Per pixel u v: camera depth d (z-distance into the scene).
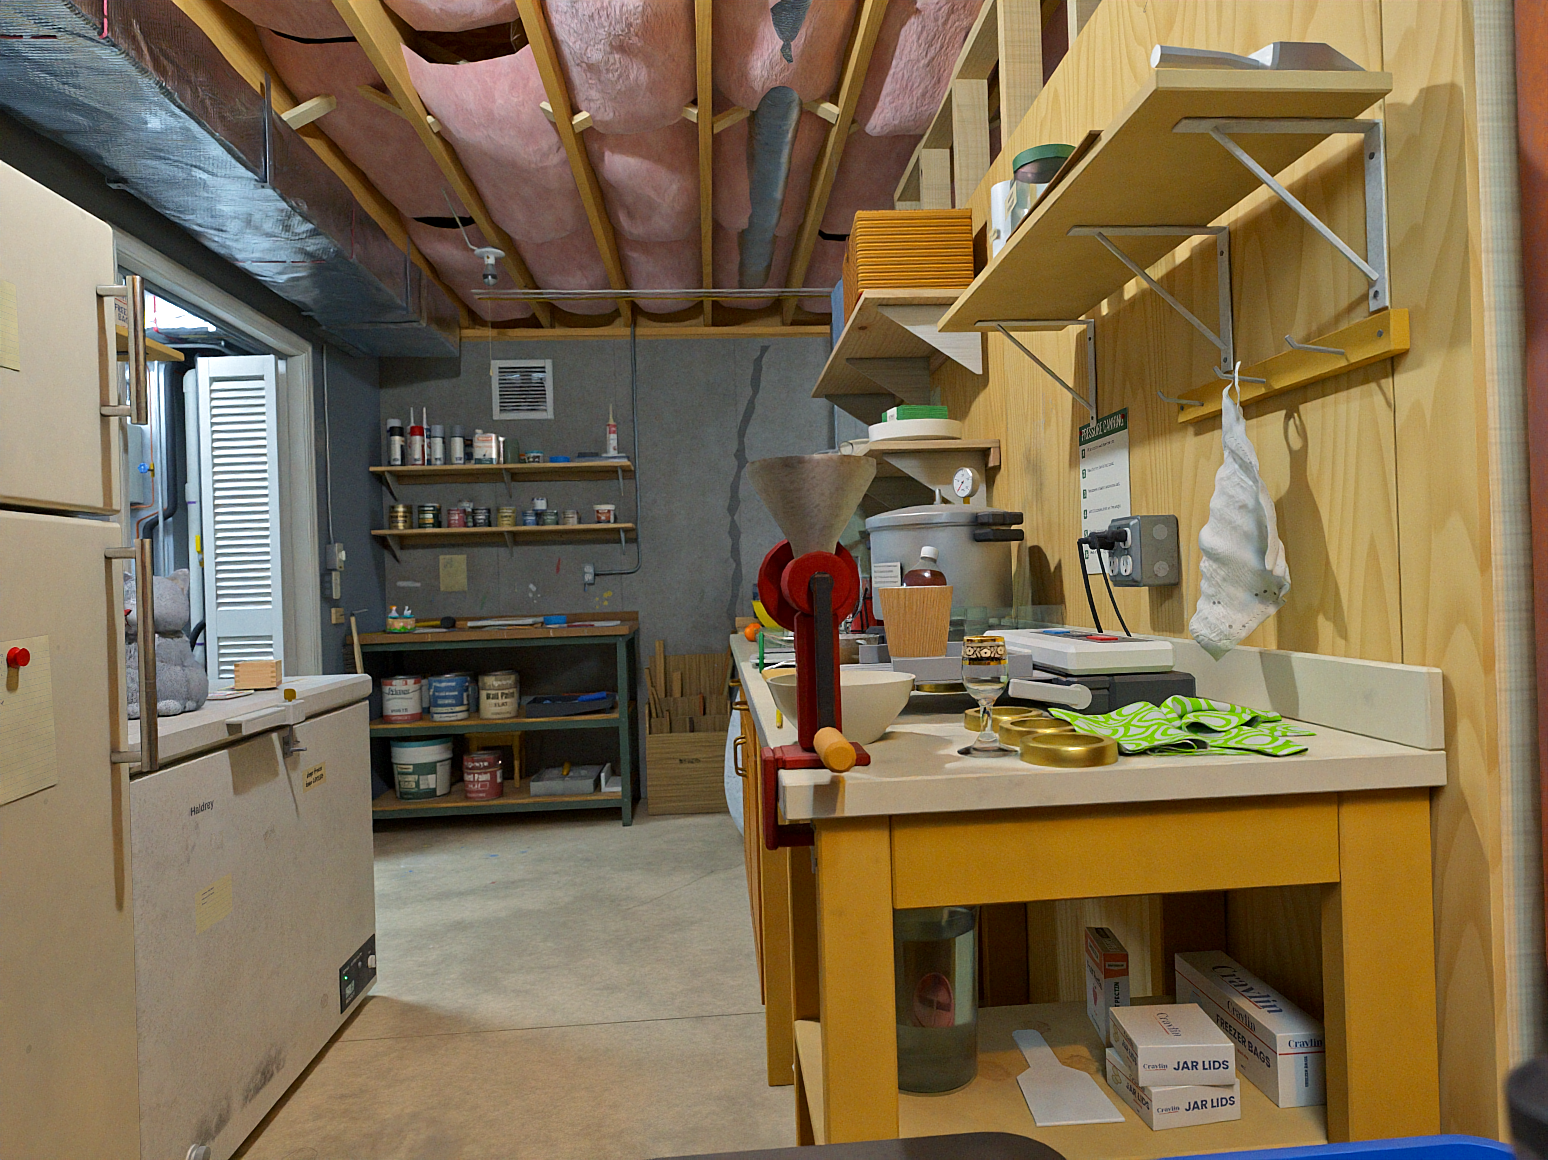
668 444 4.945
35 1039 1.247
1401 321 0.908
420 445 4.655
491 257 3.783
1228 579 1.102
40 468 1.291
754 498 4.980
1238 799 0.884
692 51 2.518
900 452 2.236
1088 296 1.510
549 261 4.054
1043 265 1.351
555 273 4.152
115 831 1.426
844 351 2.676
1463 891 0.869
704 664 4.937
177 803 1.664
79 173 2.542
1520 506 0.842
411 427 4.650
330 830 2.316
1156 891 0.878
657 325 5.105
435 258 3.983
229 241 2.970
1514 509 0.841
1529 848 0.841
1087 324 1.665
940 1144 0.767
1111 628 1.618
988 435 2.288
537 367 4.937
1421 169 0.891
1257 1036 1.026
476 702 4.662
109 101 2.113
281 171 2.657
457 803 4.299
